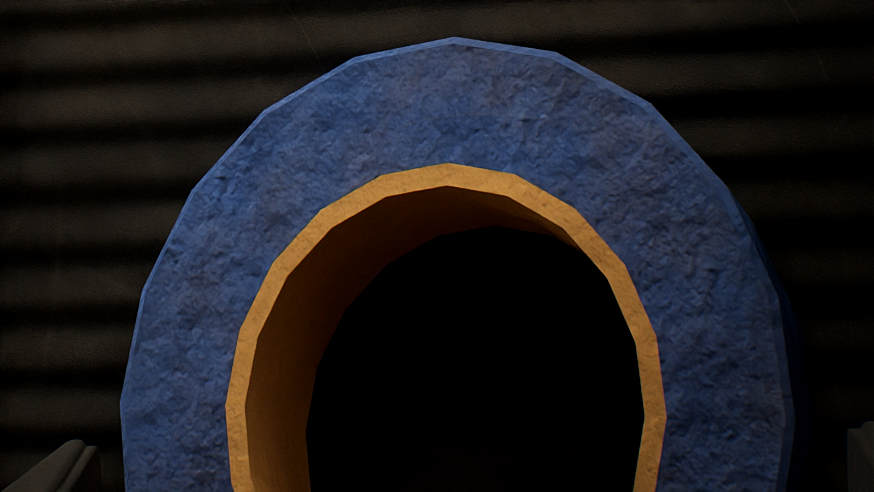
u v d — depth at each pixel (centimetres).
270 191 24.4
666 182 23.1
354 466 25.5
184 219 24.7
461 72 24.0
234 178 24.6
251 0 27.1
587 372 24.9
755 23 25.1
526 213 24.3
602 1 25.7
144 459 24.2
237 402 24.0
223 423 24.0
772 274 23.4
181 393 24.2
